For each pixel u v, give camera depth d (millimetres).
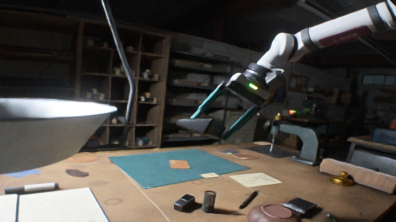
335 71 7685
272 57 407
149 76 2398
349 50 5115
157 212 509
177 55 2790
